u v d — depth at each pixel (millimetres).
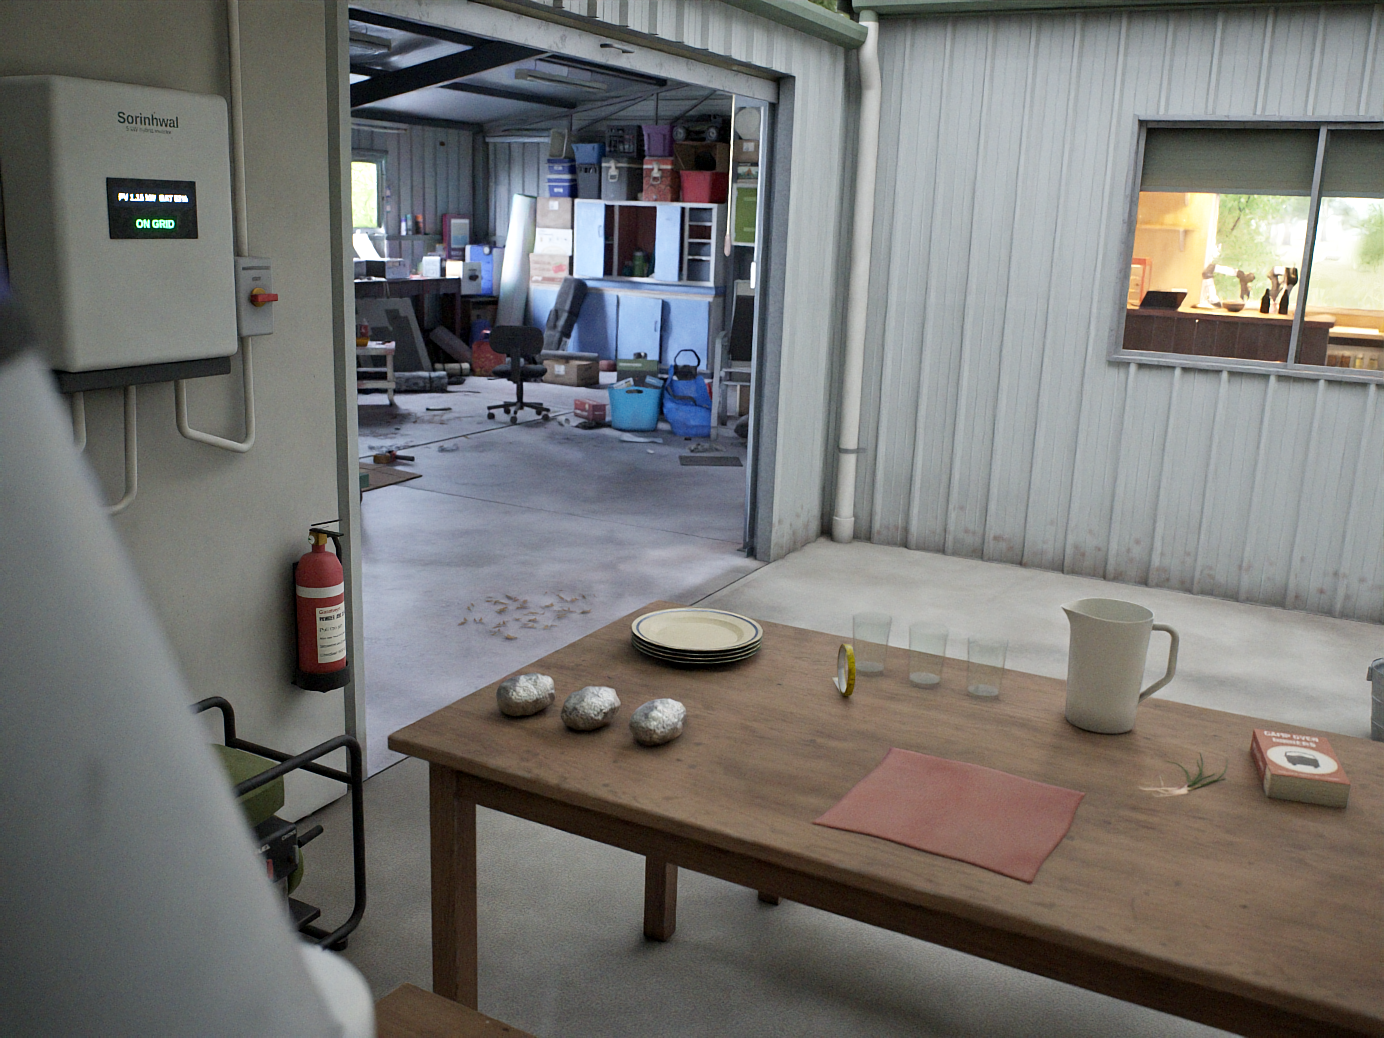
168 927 443
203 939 456
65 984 424
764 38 4968
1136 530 5606
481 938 2718
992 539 5927
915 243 5834
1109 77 5298
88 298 2242
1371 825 1758
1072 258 5513
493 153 13381
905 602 5248
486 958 2646
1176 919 1500
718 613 2467
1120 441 5552
